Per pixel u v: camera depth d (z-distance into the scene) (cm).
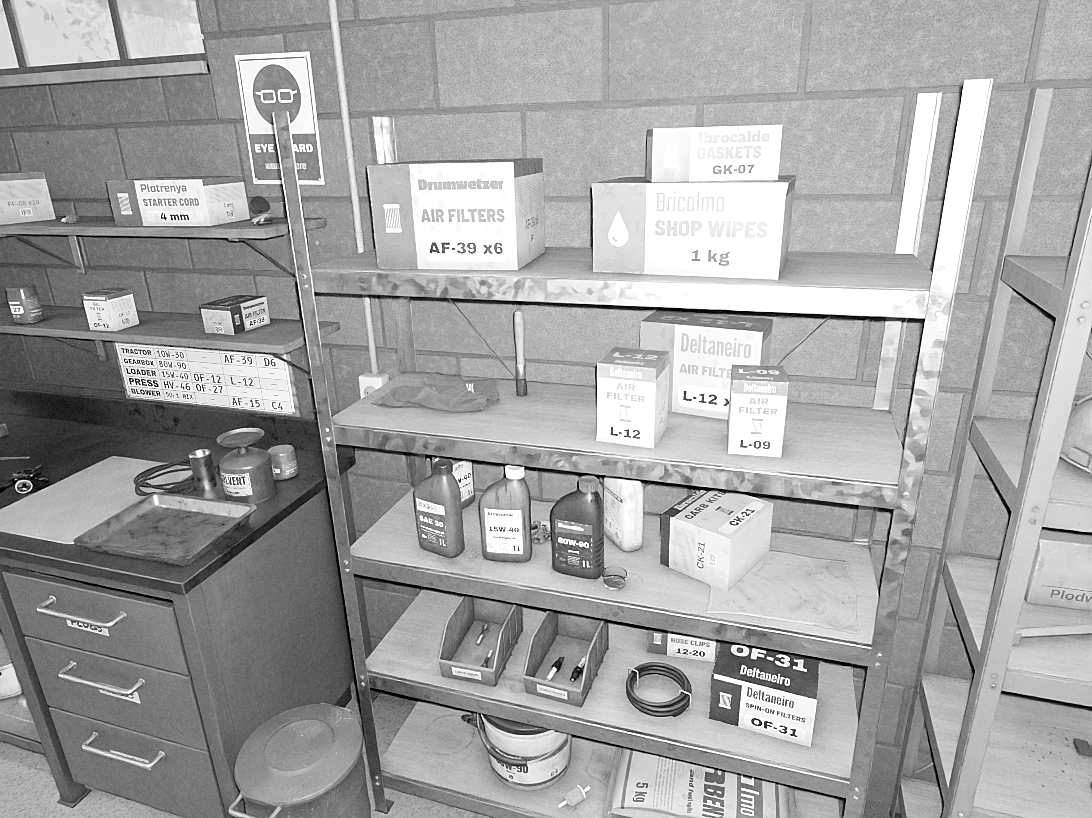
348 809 163.7
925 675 172.7
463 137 166.8
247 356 207.8
